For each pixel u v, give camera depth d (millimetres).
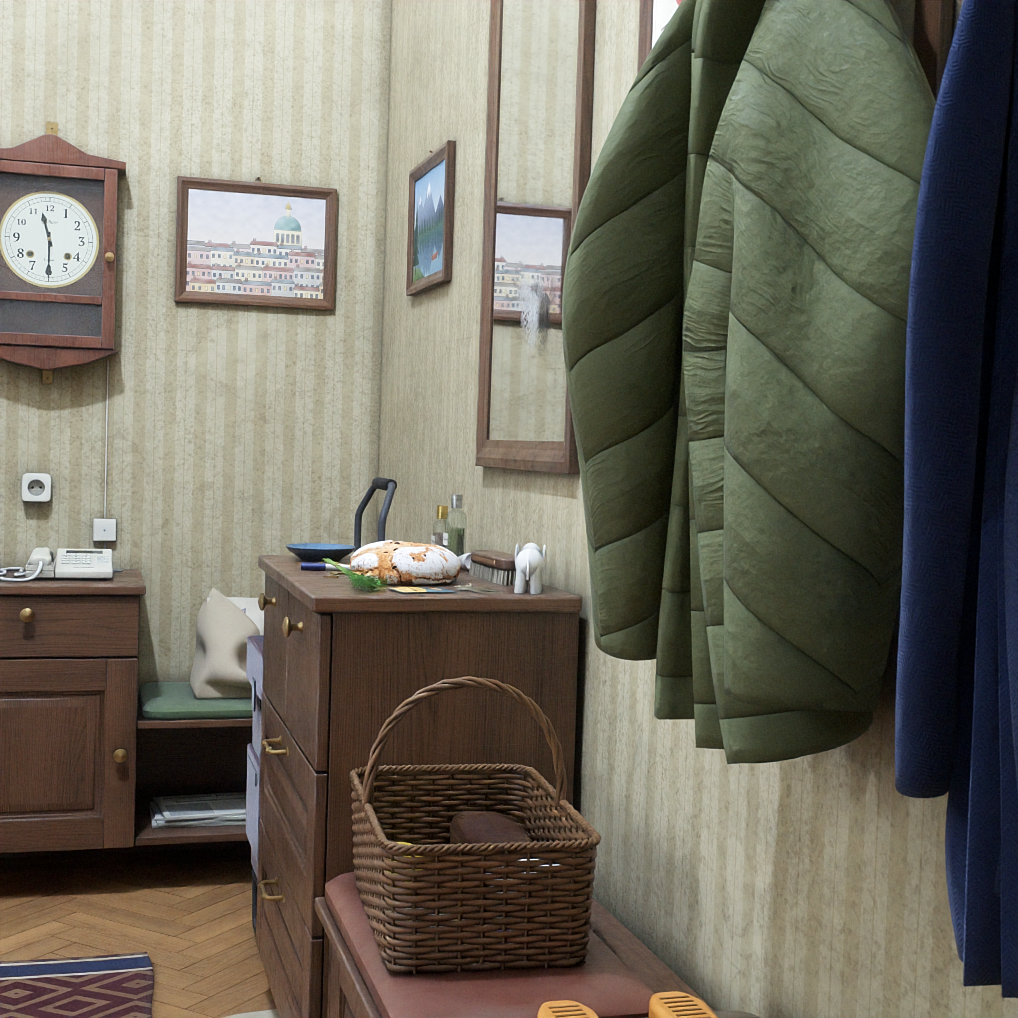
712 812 1703
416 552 2210
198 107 3582
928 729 998
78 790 3207
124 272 3554
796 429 1161
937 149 888
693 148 1319
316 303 3672
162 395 3594
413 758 2078
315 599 2015
